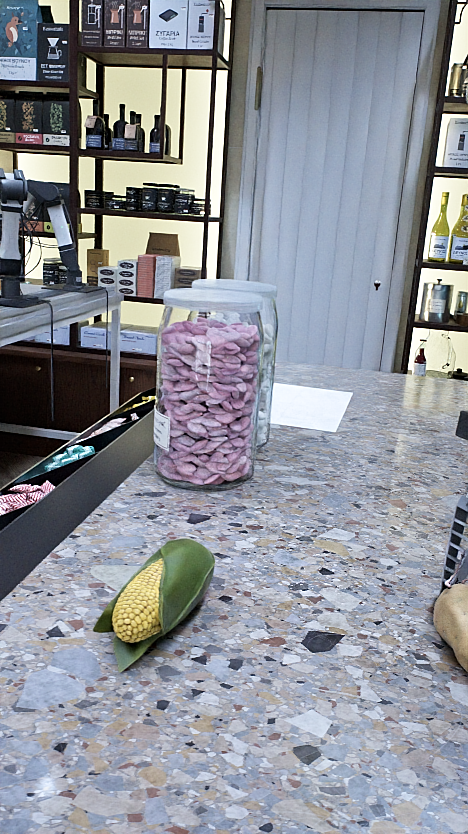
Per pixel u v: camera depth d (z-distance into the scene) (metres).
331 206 3.436
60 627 0.600
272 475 0.980
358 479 0.988
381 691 0.546
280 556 0.750
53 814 0.417
